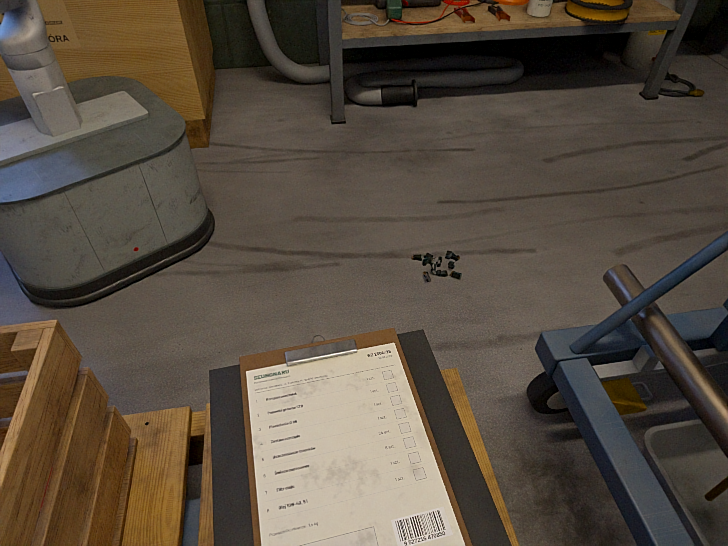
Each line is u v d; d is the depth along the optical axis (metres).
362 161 1.597
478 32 1.631
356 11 1.700
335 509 0.559
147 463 0.772
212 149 1.639
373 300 1.180
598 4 1.760
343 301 1.177
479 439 0.805
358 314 1.150
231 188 1.488
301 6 1.959
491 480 0.758
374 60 2.149
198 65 1.565
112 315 1.141
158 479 0.755
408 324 1.130
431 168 1.572
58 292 1.122
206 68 1.729
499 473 0.893
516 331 1.119
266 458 0.599
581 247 1.318
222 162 1.585
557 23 1.655
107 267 1.147
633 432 0.951
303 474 0.586
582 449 0.926
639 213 1.422
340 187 1.497
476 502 0.570
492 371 1.044
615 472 0.684
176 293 1.190
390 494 0.571
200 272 1.240
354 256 1.286
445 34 1.617
